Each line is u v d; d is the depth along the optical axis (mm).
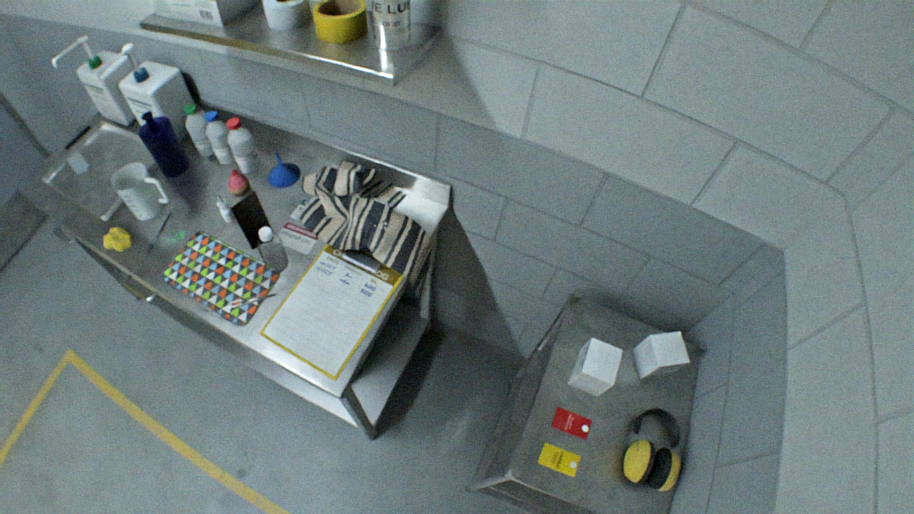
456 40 788
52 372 1714
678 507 800
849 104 513
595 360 911
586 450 899
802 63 514
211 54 1110
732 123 656
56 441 1542
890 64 433
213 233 1121
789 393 615
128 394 1704
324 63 708
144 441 1602
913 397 357
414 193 1213
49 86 1828
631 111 743
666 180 823
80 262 2059
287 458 1627
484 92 862
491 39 755
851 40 446
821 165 615
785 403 615
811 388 562
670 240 943
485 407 1783
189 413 1690
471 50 793
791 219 731
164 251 1083
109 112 1326
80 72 1192
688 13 555
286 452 1640
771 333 744
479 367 1878
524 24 702
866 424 418
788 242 774
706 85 630
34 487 1415
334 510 1531
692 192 813
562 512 1130
